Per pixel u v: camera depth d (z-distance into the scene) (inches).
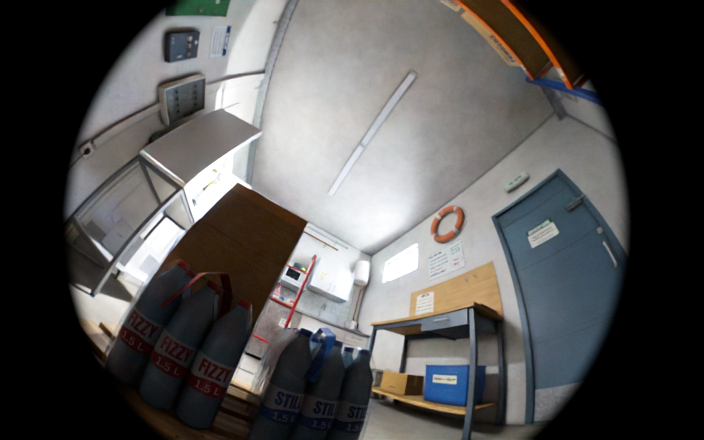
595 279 20.52
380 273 142.06
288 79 75.75
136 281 49.05
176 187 34.23
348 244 169.70
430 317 49.55
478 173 86.25
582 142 30.92
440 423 30.39
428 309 77.98
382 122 83.70
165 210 52.56
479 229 73.98
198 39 25.71
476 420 28.32
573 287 26.51
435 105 69.43
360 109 81.45
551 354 23.50
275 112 91.89
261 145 112.05
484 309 39.80
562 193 39.02
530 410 17.97
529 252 46.26
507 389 28.01
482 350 43.81
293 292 122.08
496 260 58.12
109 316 14.24
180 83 31.23
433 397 35.43
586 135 28.84
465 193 94.82
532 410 17.55
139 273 32.30
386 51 57.37
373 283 143.31
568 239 33.09
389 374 55.33
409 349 73.21
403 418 35.66
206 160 41.79
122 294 28.07
